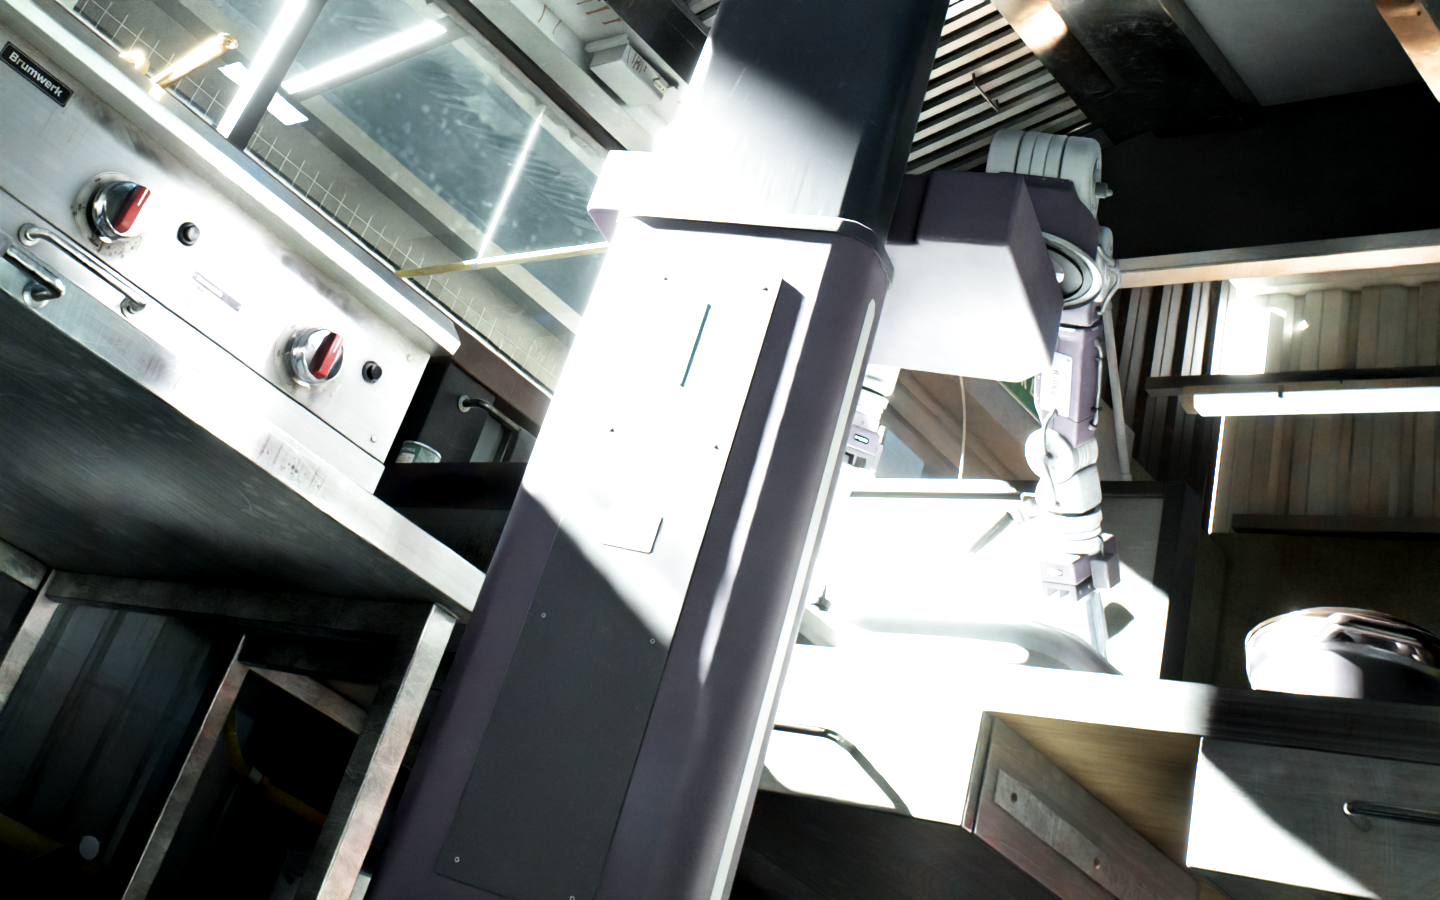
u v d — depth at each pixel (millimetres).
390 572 1673
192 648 2795
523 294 7950
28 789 2565
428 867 1177
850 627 1780
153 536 1926
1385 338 5424
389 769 1615
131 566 2101
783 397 1321
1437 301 5387
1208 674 5008
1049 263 1570
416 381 1971
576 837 1146
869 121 1497
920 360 1665
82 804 2610
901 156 1511
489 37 3522
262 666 2417
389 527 1639
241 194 1823
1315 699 1336
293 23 3136
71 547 2143
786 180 1489
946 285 1533
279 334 1851
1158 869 1664
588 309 1473
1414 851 1212
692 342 1390
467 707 1249
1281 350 5650
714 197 1509
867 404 2013
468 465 2503
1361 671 1408
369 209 7560
